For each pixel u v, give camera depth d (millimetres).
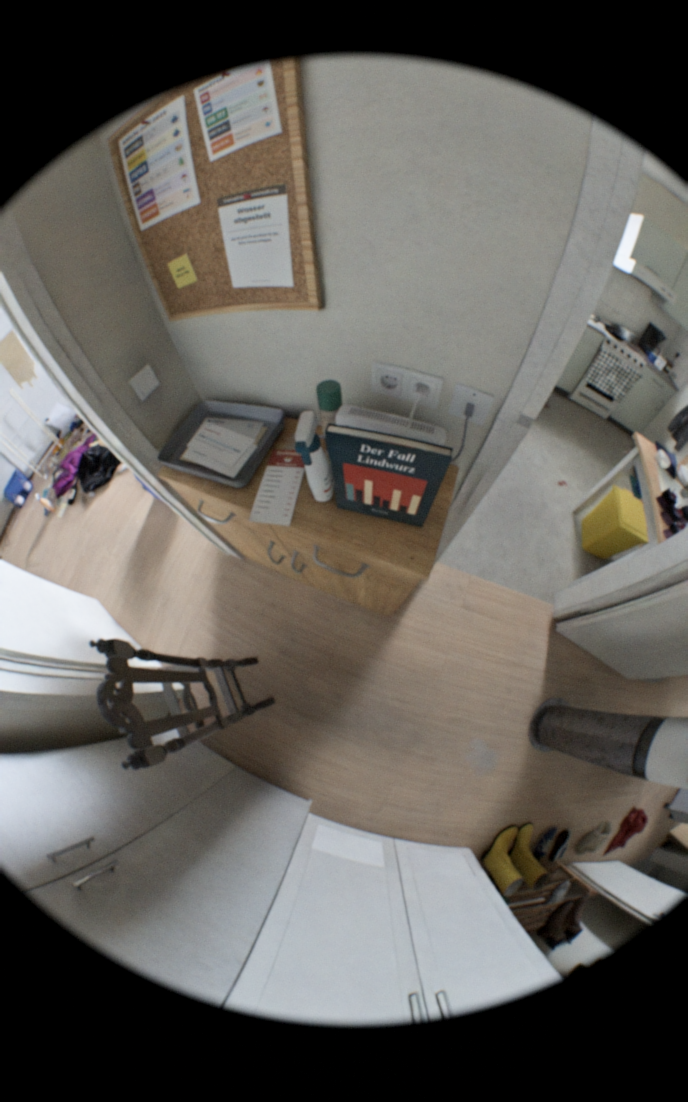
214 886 248
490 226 181
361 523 592
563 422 1882
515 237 180
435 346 413
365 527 588
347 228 249
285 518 599
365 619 1324
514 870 502
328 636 1295
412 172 135
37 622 594
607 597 872
